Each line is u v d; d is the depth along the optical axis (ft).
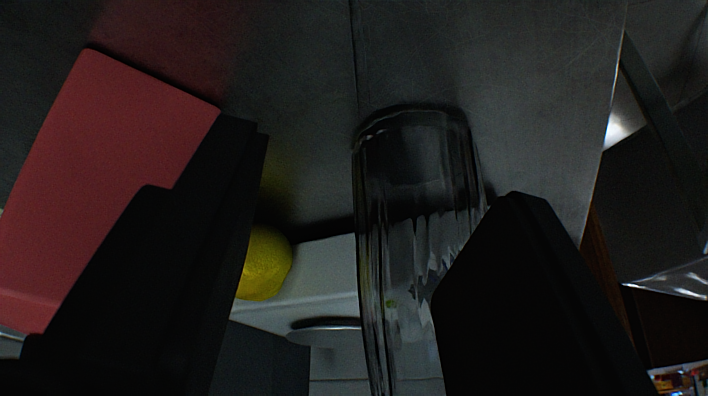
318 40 0.598
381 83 0.675
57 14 0.539
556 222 0.185
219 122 0.167
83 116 0.544
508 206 0.195
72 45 0.592
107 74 0.593
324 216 1.121
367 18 0.564
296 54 0.622
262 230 1.061
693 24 3.616
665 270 3.303
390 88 0.686
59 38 0.578
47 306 0.436
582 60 0.618
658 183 3.484
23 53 0.599
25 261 0.432
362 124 0.770
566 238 0.176
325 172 0.920
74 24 0.558
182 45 0.604
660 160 3.508
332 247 1.140
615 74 0.640
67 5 0.528
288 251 1.079
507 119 0.752
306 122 0.766
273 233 1.069
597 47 0.593
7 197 1.036
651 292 8.294
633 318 10.719
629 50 1.547
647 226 3.505
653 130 1.400
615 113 4.910
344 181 0.955
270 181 0.957
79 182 0.509
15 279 0.418
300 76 0.663
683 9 3.479
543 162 0.877
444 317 0.234
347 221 1.148
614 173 3.949
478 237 0.217
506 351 0.169
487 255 0.204
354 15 0.560
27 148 0.834
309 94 0.700
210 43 0.602
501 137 0.801
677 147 1.295
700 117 3.206
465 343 0.203
